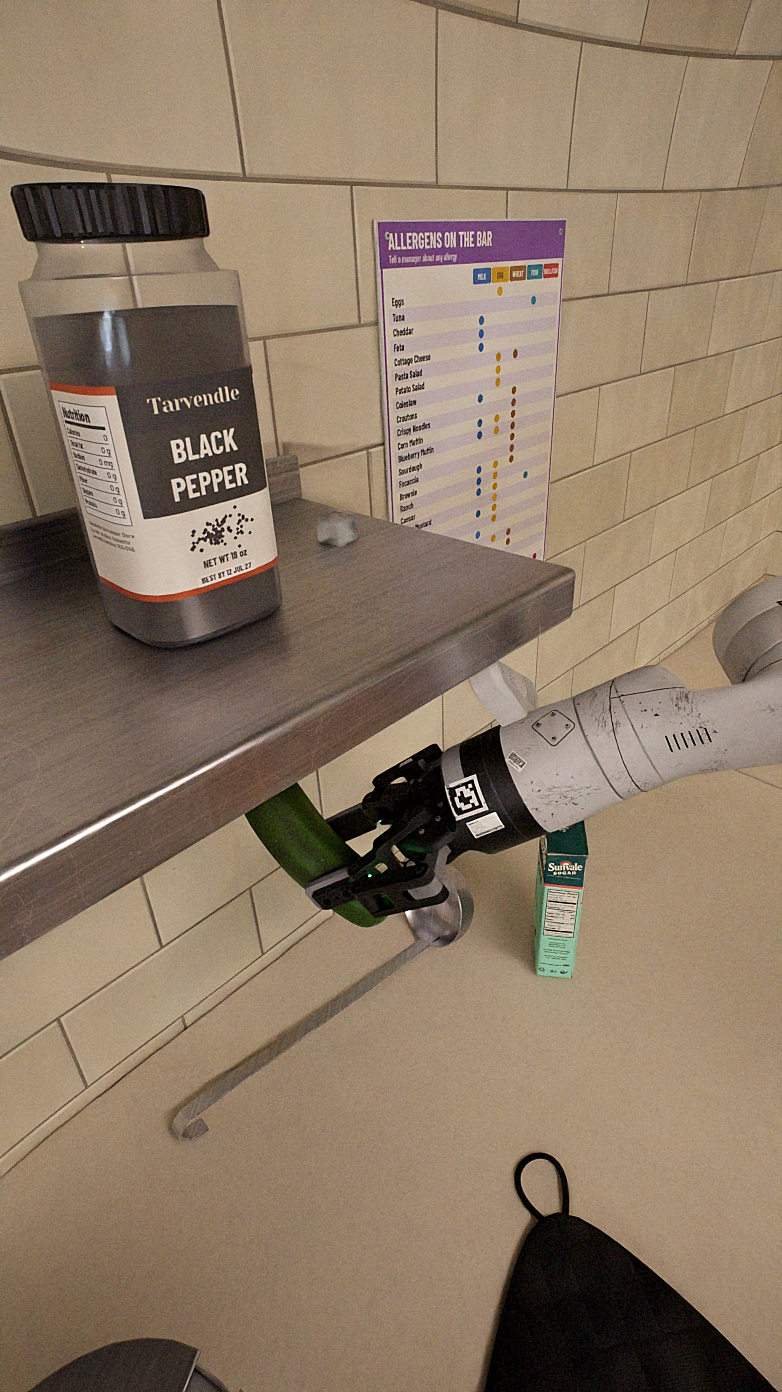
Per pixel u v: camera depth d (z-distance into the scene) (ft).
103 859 0.864
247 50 1.593
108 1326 1.812
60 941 1.969
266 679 1.120
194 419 1.090
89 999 2.109
